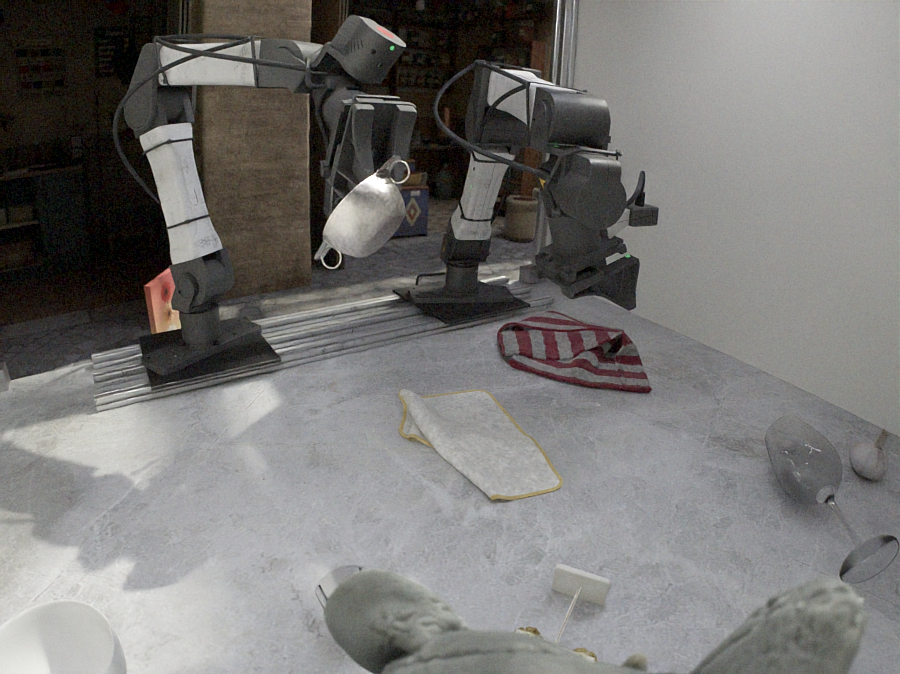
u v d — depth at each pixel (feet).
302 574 1.508
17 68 11.050
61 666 1.035
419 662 0.616
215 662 1.182
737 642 0.473
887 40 1.946
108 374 2.370
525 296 3.849
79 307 10.175
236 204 10.302
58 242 11.964
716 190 2.967
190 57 1.794
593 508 1.854
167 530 1.596
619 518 1.806
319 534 1.670
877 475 1.896
